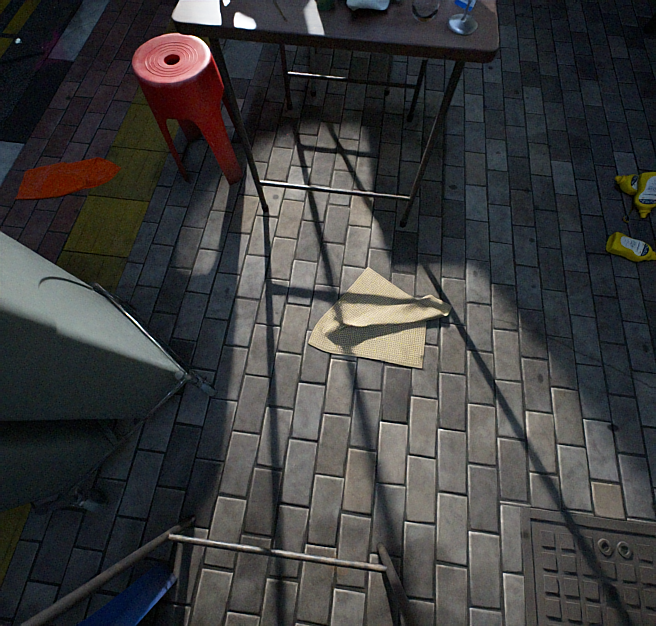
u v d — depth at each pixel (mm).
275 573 1002
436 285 1335
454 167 1543
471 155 1568
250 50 1807
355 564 862
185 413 1157
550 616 971
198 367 1215
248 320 1277
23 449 688
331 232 1416
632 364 1232
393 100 1687
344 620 964
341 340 1250
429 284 1336
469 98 1699
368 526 1046
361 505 1065
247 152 1132
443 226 1433
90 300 860
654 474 1105
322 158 1553
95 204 1456
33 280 612
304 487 1081
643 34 1887
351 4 690
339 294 1320
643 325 1284
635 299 1322
